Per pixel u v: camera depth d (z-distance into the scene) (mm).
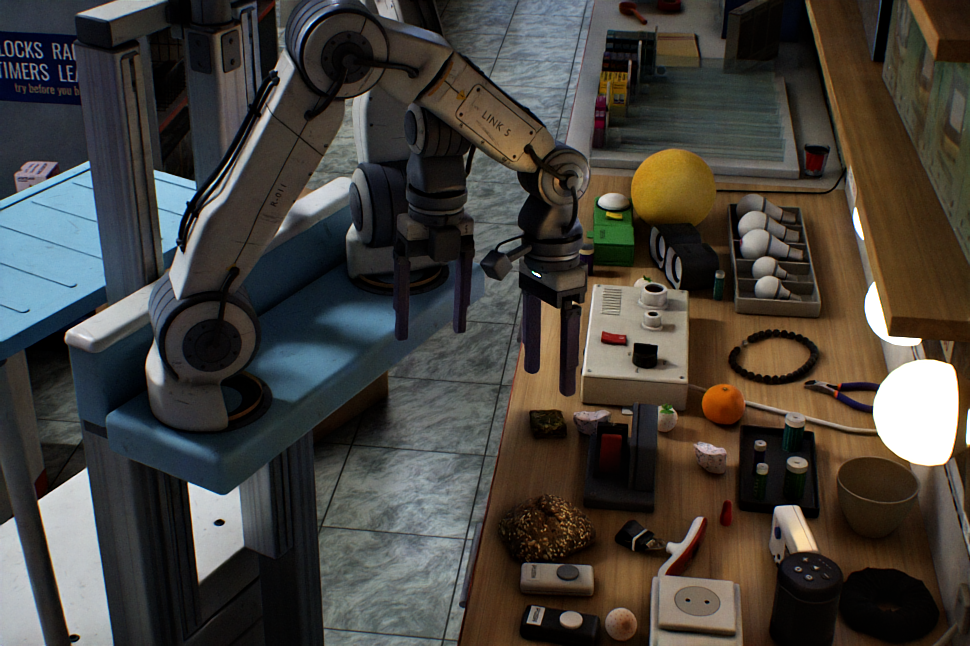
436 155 1555
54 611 1844
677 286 2304
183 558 1849
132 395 1591
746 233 2387
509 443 1920
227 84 1599
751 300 2236
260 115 1428
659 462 1884
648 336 2080
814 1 1778
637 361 1999
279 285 1783
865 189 1262
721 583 1591
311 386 1594
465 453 3492
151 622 1826
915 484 1736
